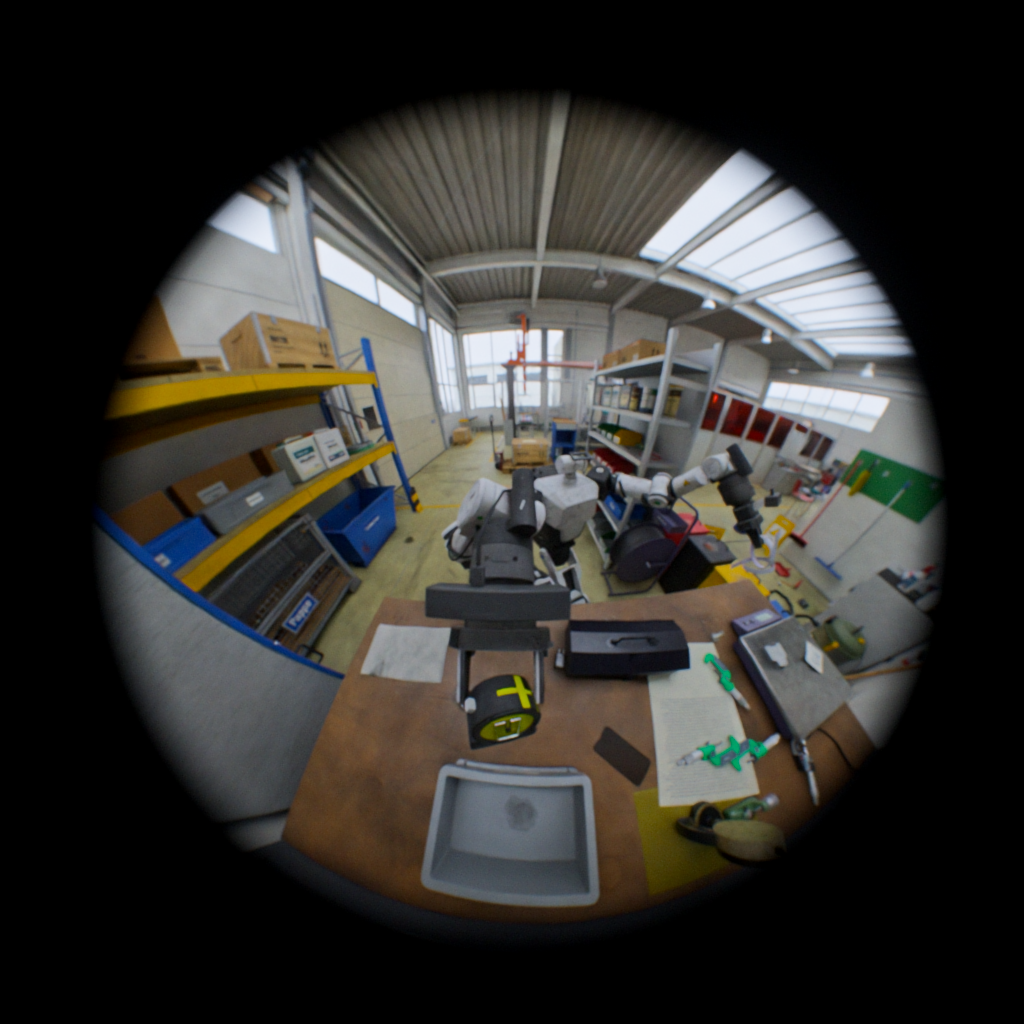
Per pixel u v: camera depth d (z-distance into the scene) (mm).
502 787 234
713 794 151
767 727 206
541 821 180
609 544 1926
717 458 366
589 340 6200
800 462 3066
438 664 468
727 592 577
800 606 1031
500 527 227
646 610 582
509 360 5097
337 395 1870
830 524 999
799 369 3811
